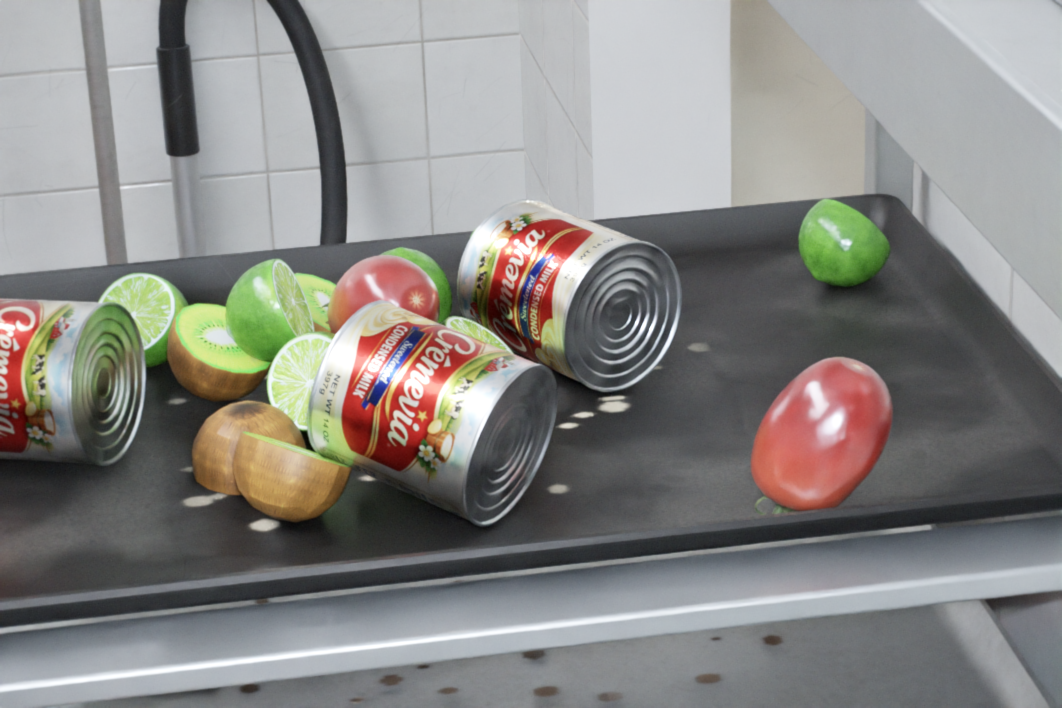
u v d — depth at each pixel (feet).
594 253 4.413
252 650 3.776
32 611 3.820
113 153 9.724
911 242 5.018
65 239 10.631
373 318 4.070
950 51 2.357
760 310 4.840
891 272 4.986
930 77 2.424
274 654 3.766
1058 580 3.928
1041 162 2.148
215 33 10.401
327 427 4.051
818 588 3.881
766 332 4.746
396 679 4.689
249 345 4.438
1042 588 3.929
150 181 10.594
